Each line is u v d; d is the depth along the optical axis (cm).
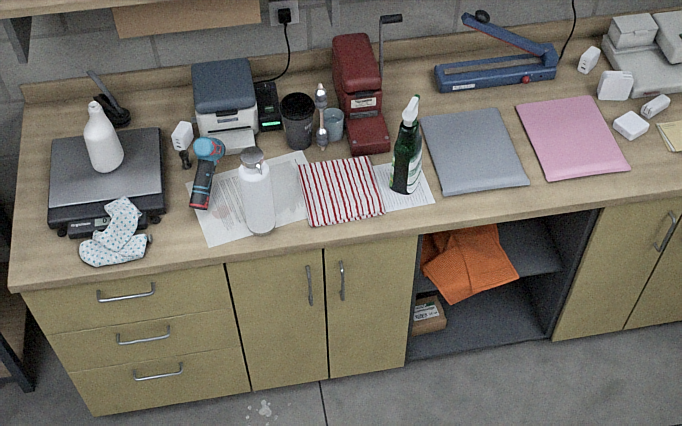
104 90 228.8
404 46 249.5
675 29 244.7
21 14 186.8
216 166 225.5
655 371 285.5
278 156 227.8
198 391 263.8
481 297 292.1
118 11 208.7
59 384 282.4
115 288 211.7
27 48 202.9
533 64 245.3
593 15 256.6
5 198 272.9
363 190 218.8
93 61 235.6
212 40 237.3
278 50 244.7
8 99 240.8
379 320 249.1
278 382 268.9
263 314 234.5
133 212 207.2
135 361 242.1
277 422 273.7
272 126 232.1
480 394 280.1
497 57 247.4
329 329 247.9
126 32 214.1
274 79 246.7
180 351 242.2
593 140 229.6
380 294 237.5
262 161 191.3
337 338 253.1
